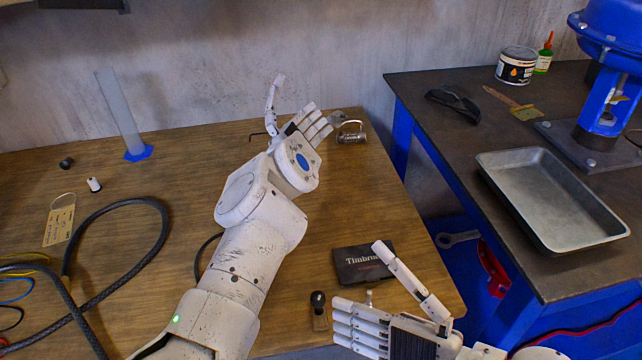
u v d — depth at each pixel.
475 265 1.265
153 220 0.711
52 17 0.751
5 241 0.668
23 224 0.706
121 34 0.812
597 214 0.535
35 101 0.869
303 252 0.641
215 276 0.358
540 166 0.653
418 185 1.351
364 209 0.722
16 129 0.906
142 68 0.876
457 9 0.925
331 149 0.888
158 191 0.781
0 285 0.584
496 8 0.940
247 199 0.387
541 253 0.501
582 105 0.845
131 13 0.786
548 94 0.892
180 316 0.330
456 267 1.262
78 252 0.647
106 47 0.824
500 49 1.027
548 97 0.879
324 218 0.706
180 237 0.675
